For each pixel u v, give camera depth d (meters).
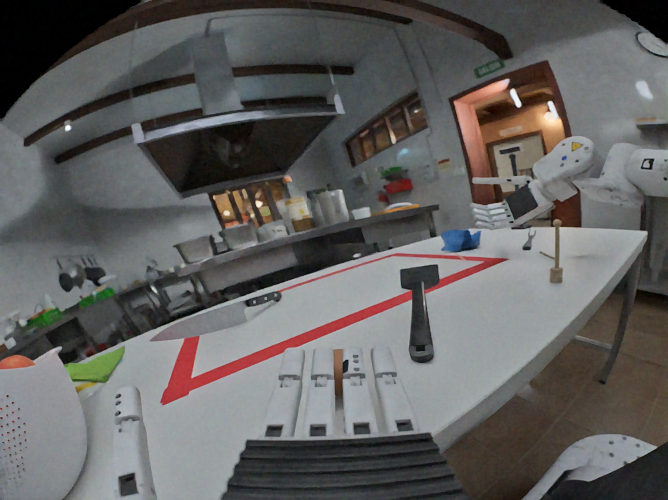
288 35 1.506
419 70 1.911
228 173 2.538
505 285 0.370
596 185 0.274
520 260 0.481
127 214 3.044
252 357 0.320
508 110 2.956
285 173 2.873
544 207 0.389
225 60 1.337
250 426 0.193
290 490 0.063
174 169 1.804
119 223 3.019
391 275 0.571
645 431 0.572
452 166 2.452
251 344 0.363
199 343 0.420
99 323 1.657
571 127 1.303
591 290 0.287
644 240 0.509
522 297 0.317
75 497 0.105
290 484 0.064
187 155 1.772
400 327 0.314
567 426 0.732
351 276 0.651
